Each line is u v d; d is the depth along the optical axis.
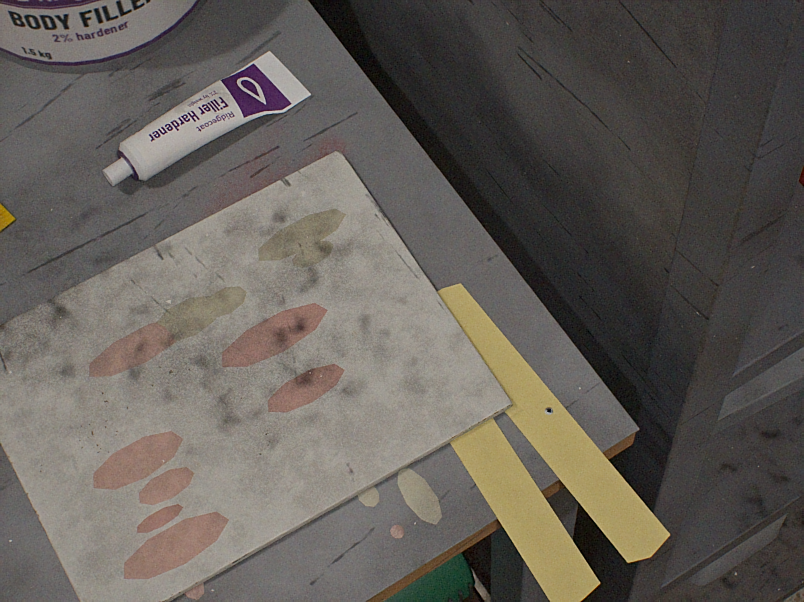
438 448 0.742
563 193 0.769
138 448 0.745
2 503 0.742
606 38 0.632
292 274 0.784
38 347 0.773
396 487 0.737
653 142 0.644
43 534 0.734
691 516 1.120
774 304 0.794
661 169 0.651
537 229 0.833
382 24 0.887
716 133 0.580
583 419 0.748
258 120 0.835
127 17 0.824
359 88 0.841
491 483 0.734
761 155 0.563
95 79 0.852
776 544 1.479
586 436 0.743
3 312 0.789
